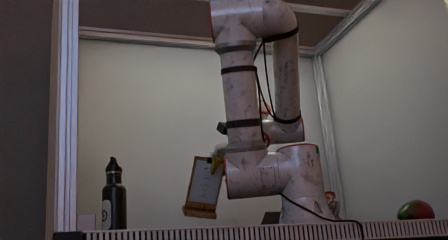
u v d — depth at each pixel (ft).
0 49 7.379
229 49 4.558
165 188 7.077
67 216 3.650
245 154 4.497
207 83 7.826
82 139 6.936
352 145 7.619
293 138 5.354
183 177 7.212
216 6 4.569
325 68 8.417
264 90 8.109
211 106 7.719
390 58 6.858
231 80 4.574
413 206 5.175
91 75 7.277
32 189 6.895
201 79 7.816
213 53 8.035
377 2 7.124
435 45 6.081
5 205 6.721
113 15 8.150
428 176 6.117
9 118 7.102
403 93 6.588
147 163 7.113
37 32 7.645
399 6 6.720
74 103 3.907
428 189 6.109
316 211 4.363
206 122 7.605
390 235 4.294
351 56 7.722
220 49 4.600
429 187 6.095
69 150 3.808
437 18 6.066
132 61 7.550
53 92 4.940
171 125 7.413
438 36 6.040
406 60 6.556
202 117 7.611
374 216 7.066
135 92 7.404
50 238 4.214
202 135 7.516
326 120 8.136
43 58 7.543
